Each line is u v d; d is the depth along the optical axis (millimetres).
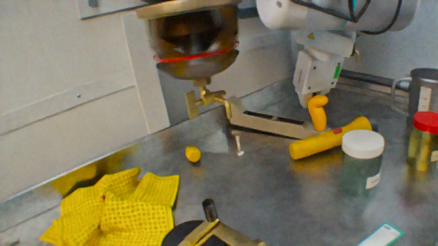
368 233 352
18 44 370
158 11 305
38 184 421
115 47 502
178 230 355
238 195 463
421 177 441
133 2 492
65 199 448
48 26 400
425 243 314
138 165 567
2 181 389
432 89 518
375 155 378
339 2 281
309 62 489
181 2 299
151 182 494
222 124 707
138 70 479
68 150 479
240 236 336
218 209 434
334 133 548
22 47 376
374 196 419
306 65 501
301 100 583
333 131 550
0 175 386
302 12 280
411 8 313
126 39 448
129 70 533
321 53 482
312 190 455
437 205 373
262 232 381
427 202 383
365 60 841
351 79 908
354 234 355
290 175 501
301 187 466
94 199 450
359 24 318
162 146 600
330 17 295
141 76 486
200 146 632
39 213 427
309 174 497
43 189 427
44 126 435
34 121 418
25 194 402
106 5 457
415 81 550
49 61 417
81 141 495
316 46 440
